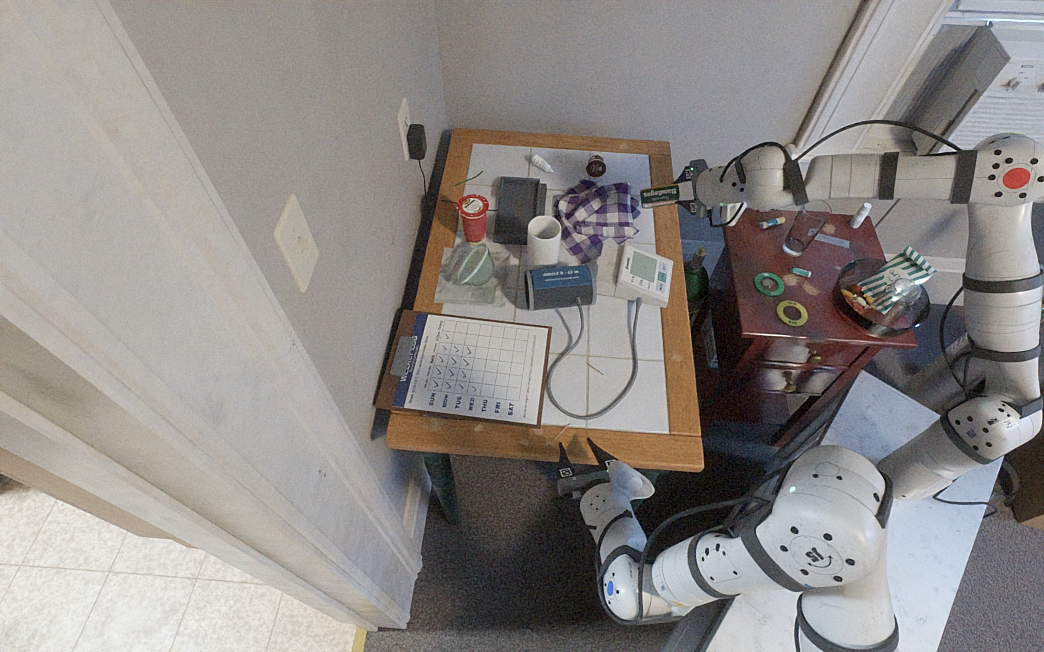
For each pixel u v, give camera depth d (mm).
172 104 472
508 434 1090
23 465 1104
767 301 1370
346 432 896
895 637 567
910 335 1322
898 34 1392
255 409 618
